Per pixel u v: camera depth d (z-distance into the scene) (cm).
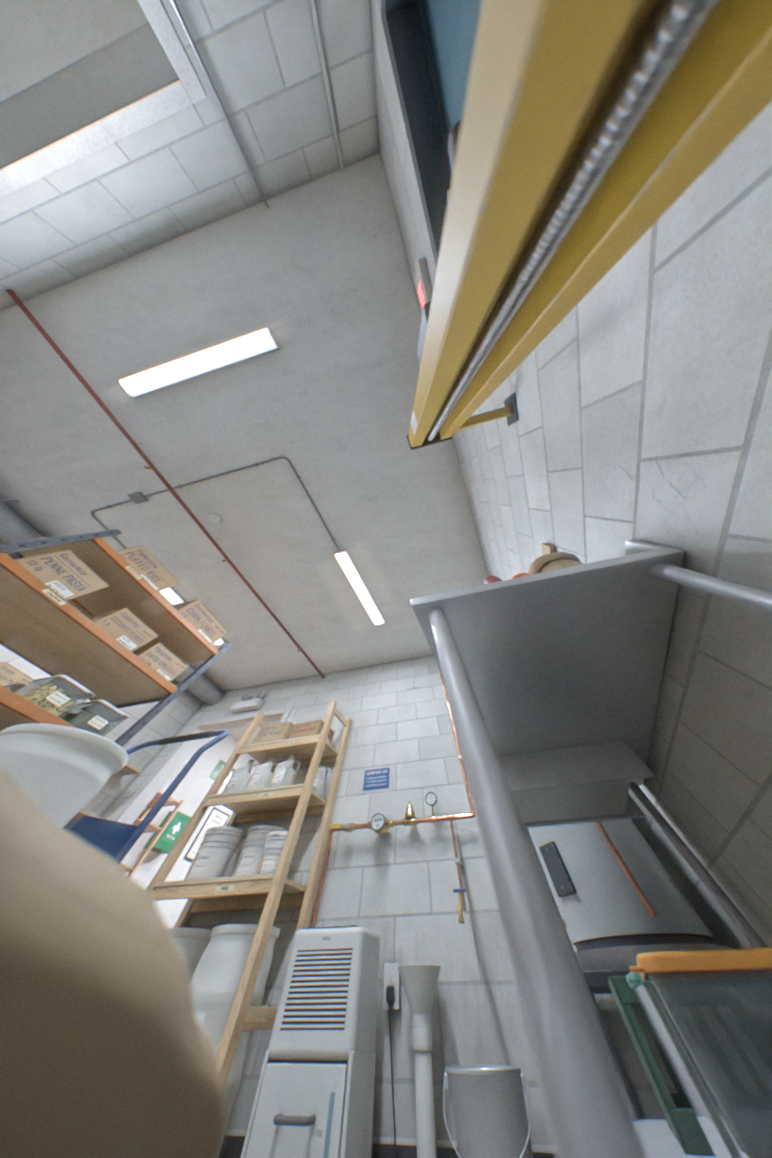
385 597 280.4
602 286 53.2
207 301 164.7
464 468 202.8
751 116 16.7
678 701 75.4
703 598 56.9
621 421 60.2
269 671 339.4
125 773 242.1
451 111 91.9
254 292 162.7
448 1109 88.6
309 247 153.3
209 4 87.6
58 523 237.8
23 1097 6.5
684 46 13.4
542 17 10.9
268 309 166.6
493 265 23.6
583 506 84.0
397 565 260.7
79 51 122.2
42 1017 7.1
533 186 17.6
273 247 153.3
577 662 74.0
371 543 248.6
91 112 103.6
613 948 85.0
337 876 151.2
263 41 96.8
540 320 35.4
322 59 103.3
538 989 15.0
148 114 106.1
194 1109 9.4
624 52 15.5
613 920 90.9
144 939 9.9
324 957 107.4
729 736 63.4
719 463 45.3
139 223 140.5
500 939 117.9
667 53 13.5
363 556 255.5
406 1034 102.5
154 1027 8.8
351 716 261.8
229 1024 94.6
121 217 136.1
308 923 135.7
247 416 196.1
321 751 196.0
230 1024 94.6
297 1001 99.2
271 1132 78.9
